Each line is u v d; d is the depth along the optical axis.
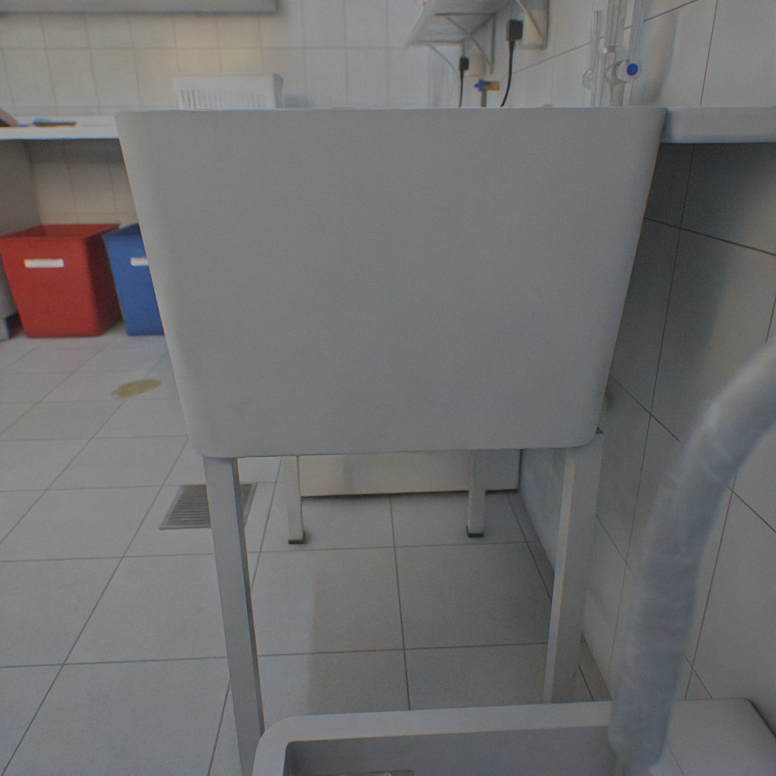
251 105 2.585
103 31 2.891
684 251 0.754
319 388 0.628
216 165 0.534
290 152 0.533
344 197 0.551
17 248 2.708
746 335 0.637
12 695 1.032
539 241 0.576
